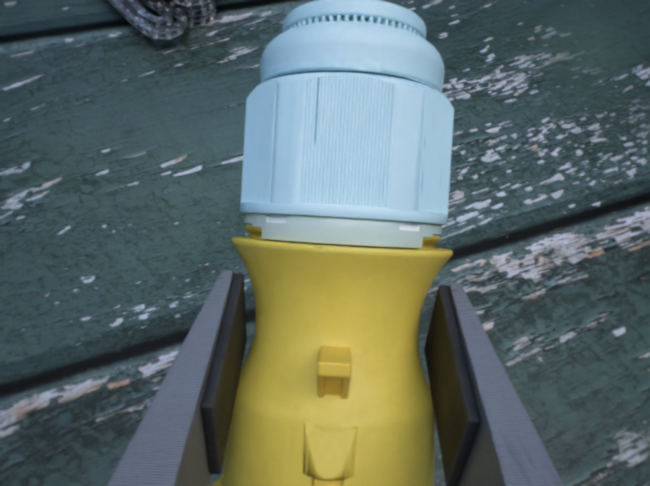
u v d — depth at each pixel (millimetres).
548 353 278
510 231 313
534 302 292
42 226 284
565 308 292
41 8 363
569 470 250
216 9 381
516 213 320
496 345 277
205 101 338
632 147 356
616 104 375
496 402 83
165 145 318
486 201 322
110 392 246
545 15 416
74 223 287
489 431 79
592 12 424
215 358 90
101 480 229
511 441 77
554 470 74
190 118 330
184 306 270
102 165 307
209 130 327
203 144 321
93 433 237
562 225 319
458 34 395
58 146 310
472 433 85
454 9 408
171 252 284
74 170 303
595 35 410
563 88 377
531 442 77
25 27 353
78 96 330
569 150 349
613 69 393
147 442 74
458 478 92
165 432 76
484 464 81
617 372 277
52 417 239
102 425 239
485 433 81
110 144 314
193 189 305
